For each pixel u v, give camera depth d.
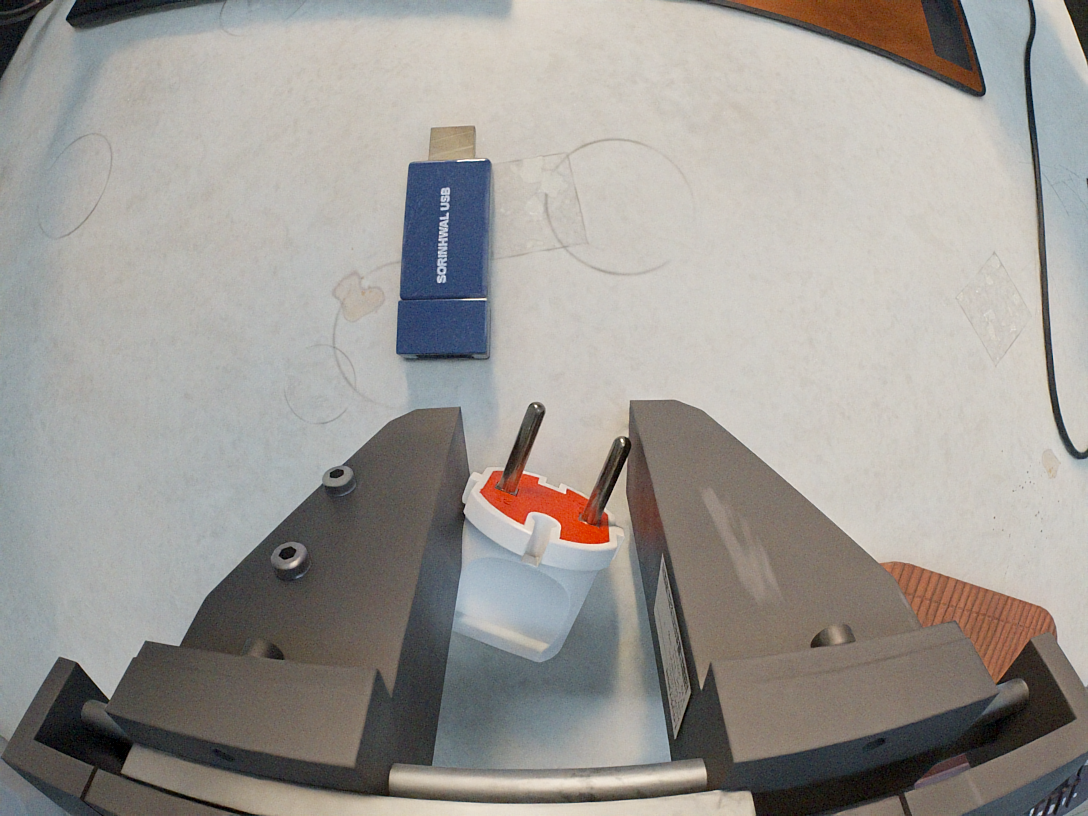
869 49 0.144
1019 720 0.051
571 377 0.140
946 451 0.137
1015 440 0.136
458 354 0.139
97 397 0.141
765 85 0.144
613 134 0.144
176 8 0.151
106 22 0.152
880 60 0.145
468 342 0.131
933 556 0.135
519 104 0.144
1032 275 0.140
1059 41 0.146
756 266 0.141
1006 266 0.140
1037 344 0.138
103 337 0.143
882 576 0.070
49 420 0.141
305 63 0.147
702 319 0.140
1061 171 0.142
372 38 0.147
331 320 0.141
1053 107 0.144
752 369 0.139
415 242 0.133
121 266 0.144
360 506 0.092
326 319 0.141
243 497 0.139
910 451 0.137
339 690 0.053
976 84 0.143
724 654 0.062
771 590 0.071
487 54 0.146
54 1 0.155
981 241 0.141
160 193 0.145
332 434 0.140
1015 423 0.137
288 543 0.080
